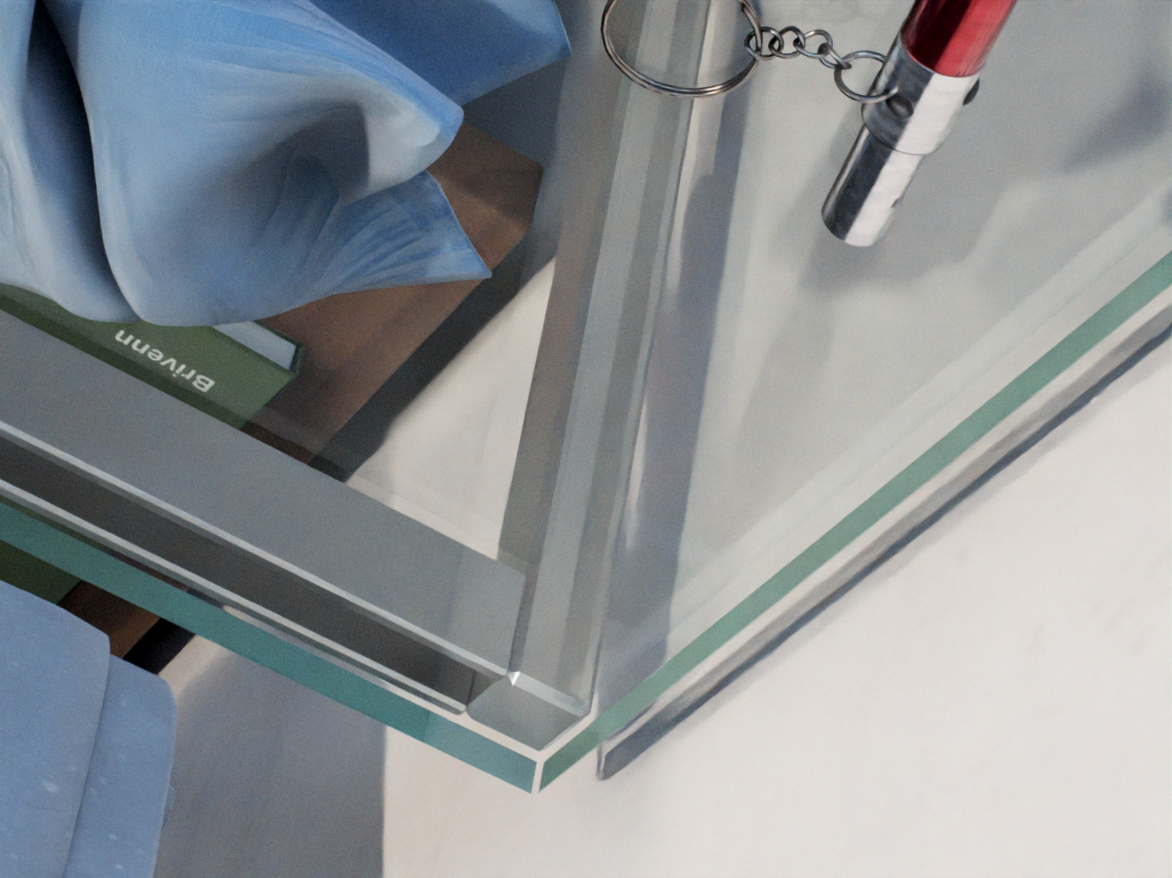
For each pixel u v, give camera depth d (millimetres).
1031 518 523
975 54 437
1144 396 508
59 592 922
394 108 434
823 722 555
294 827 791
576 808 636
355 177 470
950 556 542
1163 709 459
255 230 477
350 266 497
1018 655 505
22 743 105
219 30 426
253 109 434
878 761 530
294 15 429
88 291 473
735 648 604
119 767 108
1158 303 518
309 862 768
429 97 429
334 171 474
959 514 547
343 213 490
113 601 942
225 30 426
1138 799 453
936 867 496
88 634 113
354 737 782
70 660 111
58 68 456
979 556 533
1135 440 504
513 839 658
